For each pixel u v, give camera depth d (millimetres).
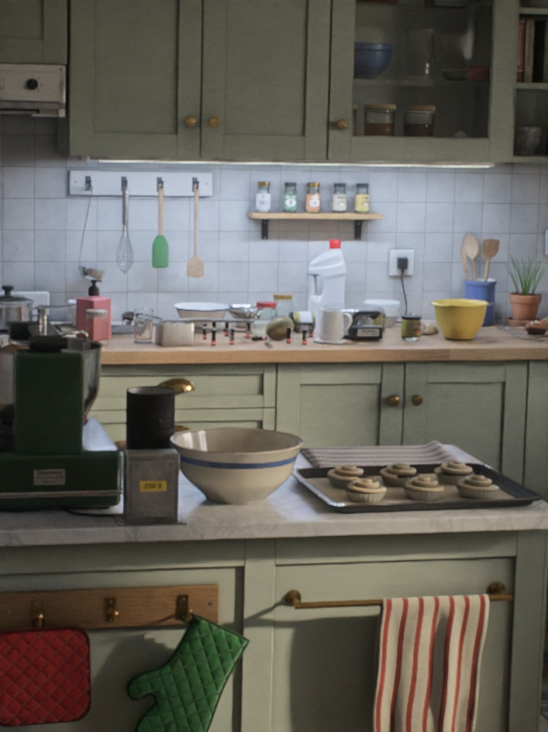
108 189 5868
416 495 3664
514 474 5732
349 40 5648
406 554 3616
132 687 3476
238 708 3596
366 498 3631
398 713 3607
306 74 5637
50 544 3387
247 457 3532
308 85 5641
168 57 5540
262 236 6016
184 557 3515
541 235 6238
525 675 3715
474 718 3641
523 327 5804
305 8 5610
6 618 3447
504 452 5713
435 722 3621
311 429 5570
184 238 5965
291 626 3594
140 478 3414
